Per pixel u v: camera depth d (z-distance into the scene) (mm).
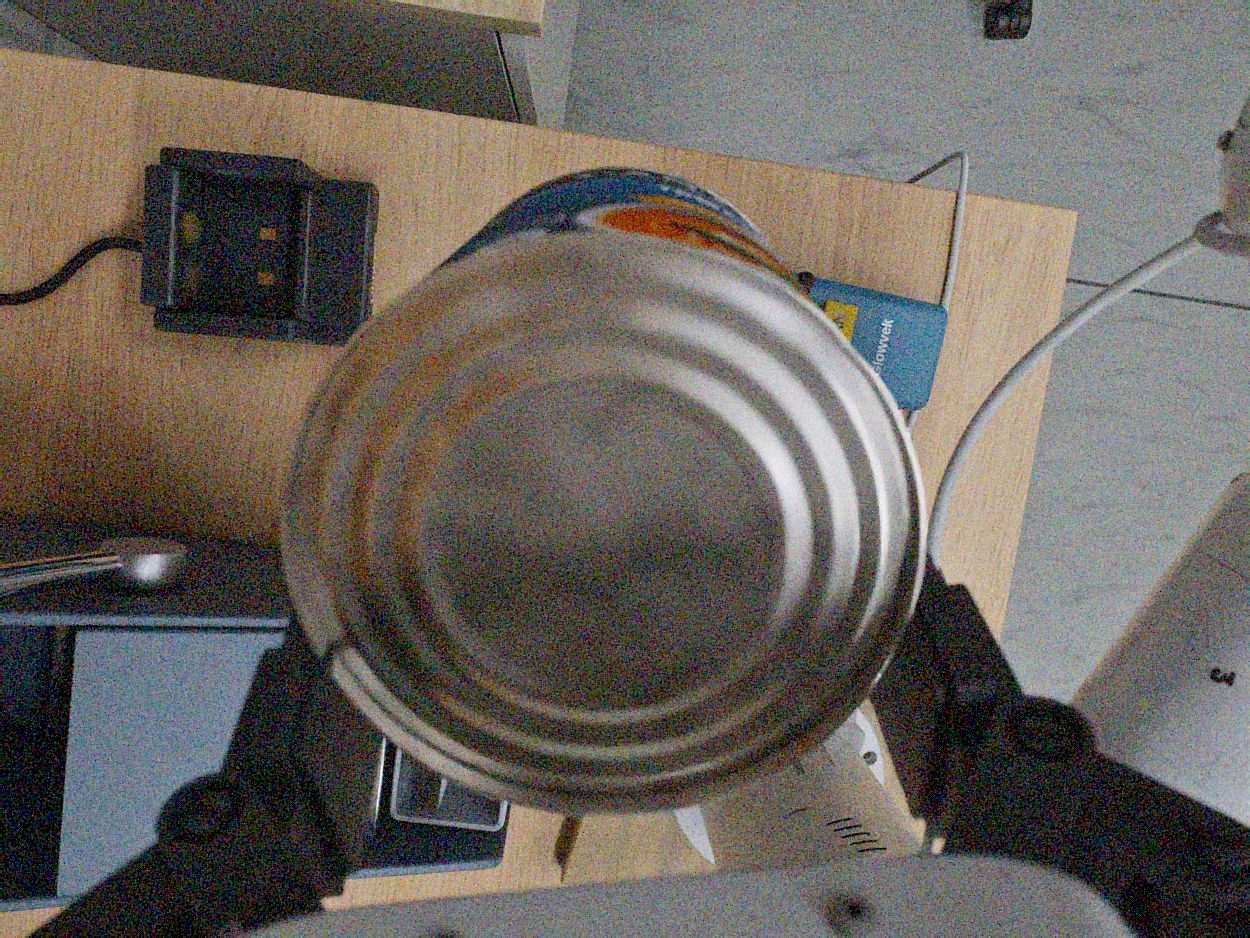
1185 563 267
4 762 506
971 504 574
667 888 98
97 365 546
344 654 141
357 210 521
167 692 404
